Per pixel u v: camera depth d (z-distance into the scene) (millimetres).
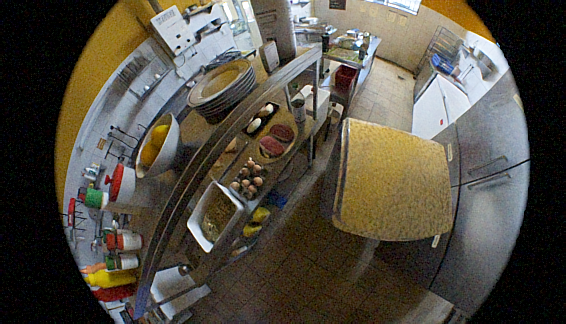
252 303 967
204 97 235
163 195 206
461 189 345
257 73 308
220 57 1424
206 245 468
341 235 1196
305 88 945
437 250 329
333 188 654
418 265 389
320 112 953
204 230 508
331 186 743
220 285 1085
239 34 2601
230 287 1072
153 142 169
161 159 160
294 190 1466
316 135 1171
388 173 466
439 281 197
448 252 254
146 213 196
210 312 879
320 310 856
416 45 1441
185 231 532
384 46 2085
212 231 510
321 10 2046
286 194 1265
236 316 872
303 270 1103
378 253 838
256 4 160
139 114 927
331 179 808
